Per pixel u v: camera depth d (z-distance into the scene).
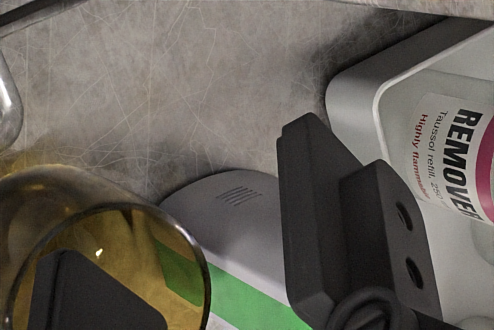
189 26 0.428
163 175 0.436
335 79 0.466
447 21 0.495
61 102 0.403
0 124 0.391
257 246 0.375
